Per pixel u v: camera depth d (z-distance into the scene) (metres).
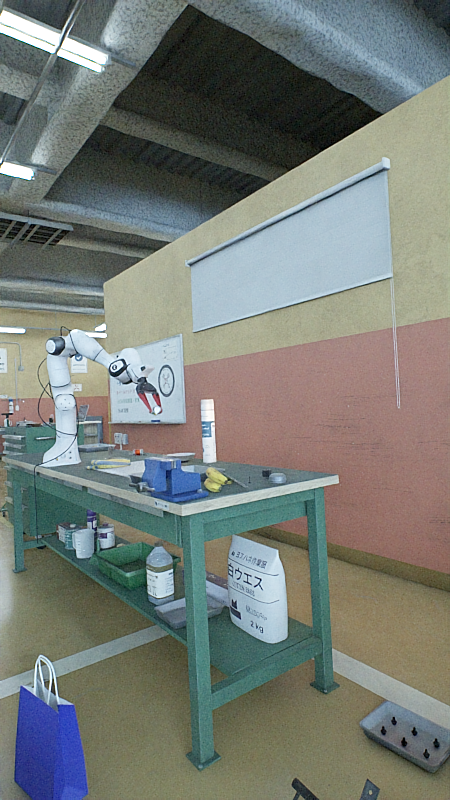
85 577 3.062
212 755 1.434
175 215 7.436
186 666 1.955
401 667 1.873
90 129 4.478
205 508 1.410
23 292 11.780
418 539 2.700
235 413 4.035
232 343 4.045
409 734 1.496
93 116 4.292
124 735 1.558
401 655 1.960
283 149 6.478
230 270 4.026
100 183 6.707
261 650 1.691
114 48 3.500
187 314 4.606
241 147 6.027
